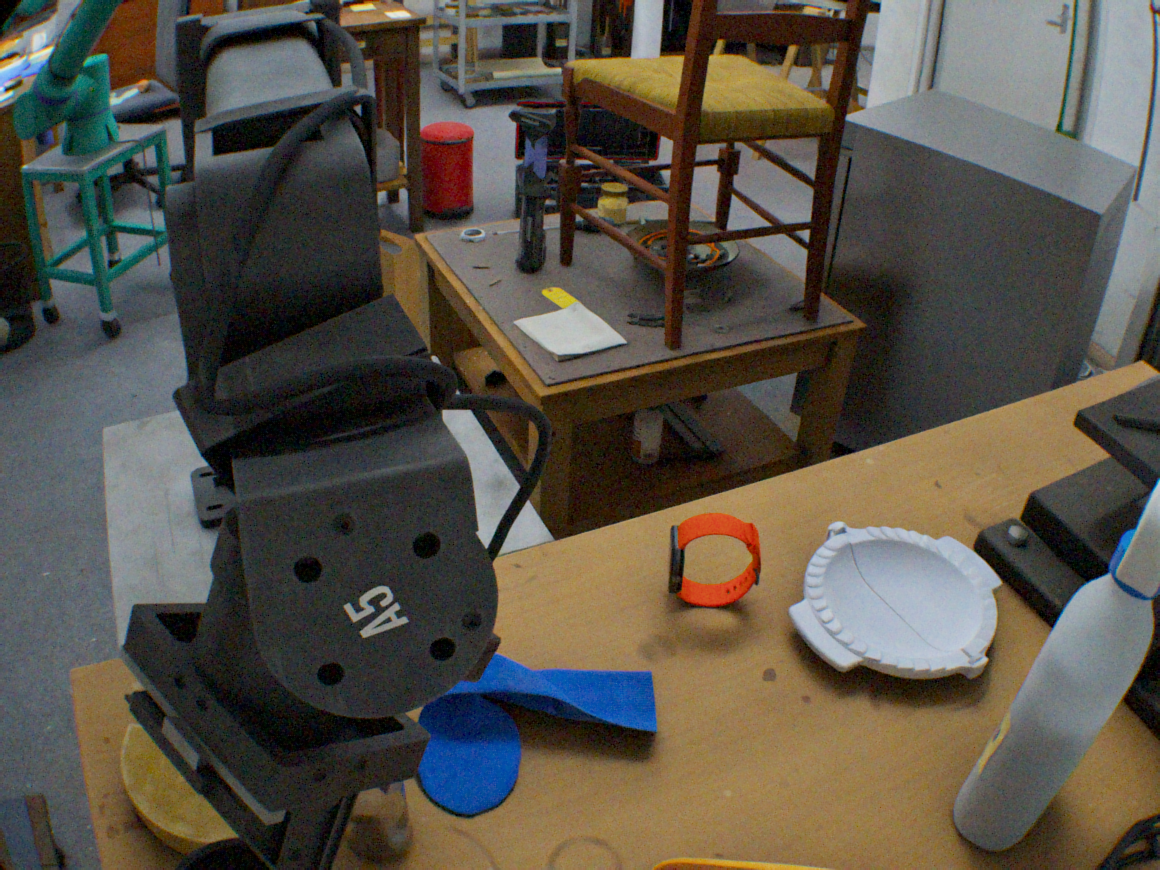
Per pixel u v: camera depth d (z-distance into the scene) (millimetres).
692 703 595
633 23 5199
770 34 1442
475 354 2323
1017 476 816
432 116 4414
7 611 1662
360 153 252
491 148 4024
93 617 1688
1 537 1839
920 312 1956
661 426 1953
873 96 3445
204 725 280
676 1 5304
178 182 3642
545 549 708
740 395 2237
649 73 1682
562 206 1923
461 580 221
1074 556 681
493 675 566
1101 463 755
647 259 1723
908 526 751
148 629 301
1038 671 439
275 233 239
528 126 1791
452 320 2221
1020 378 1856
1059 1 3205
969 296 1859
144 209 3399
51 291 2581
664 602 669
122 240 3153
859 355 2111
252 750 266
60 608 1694
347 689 218
